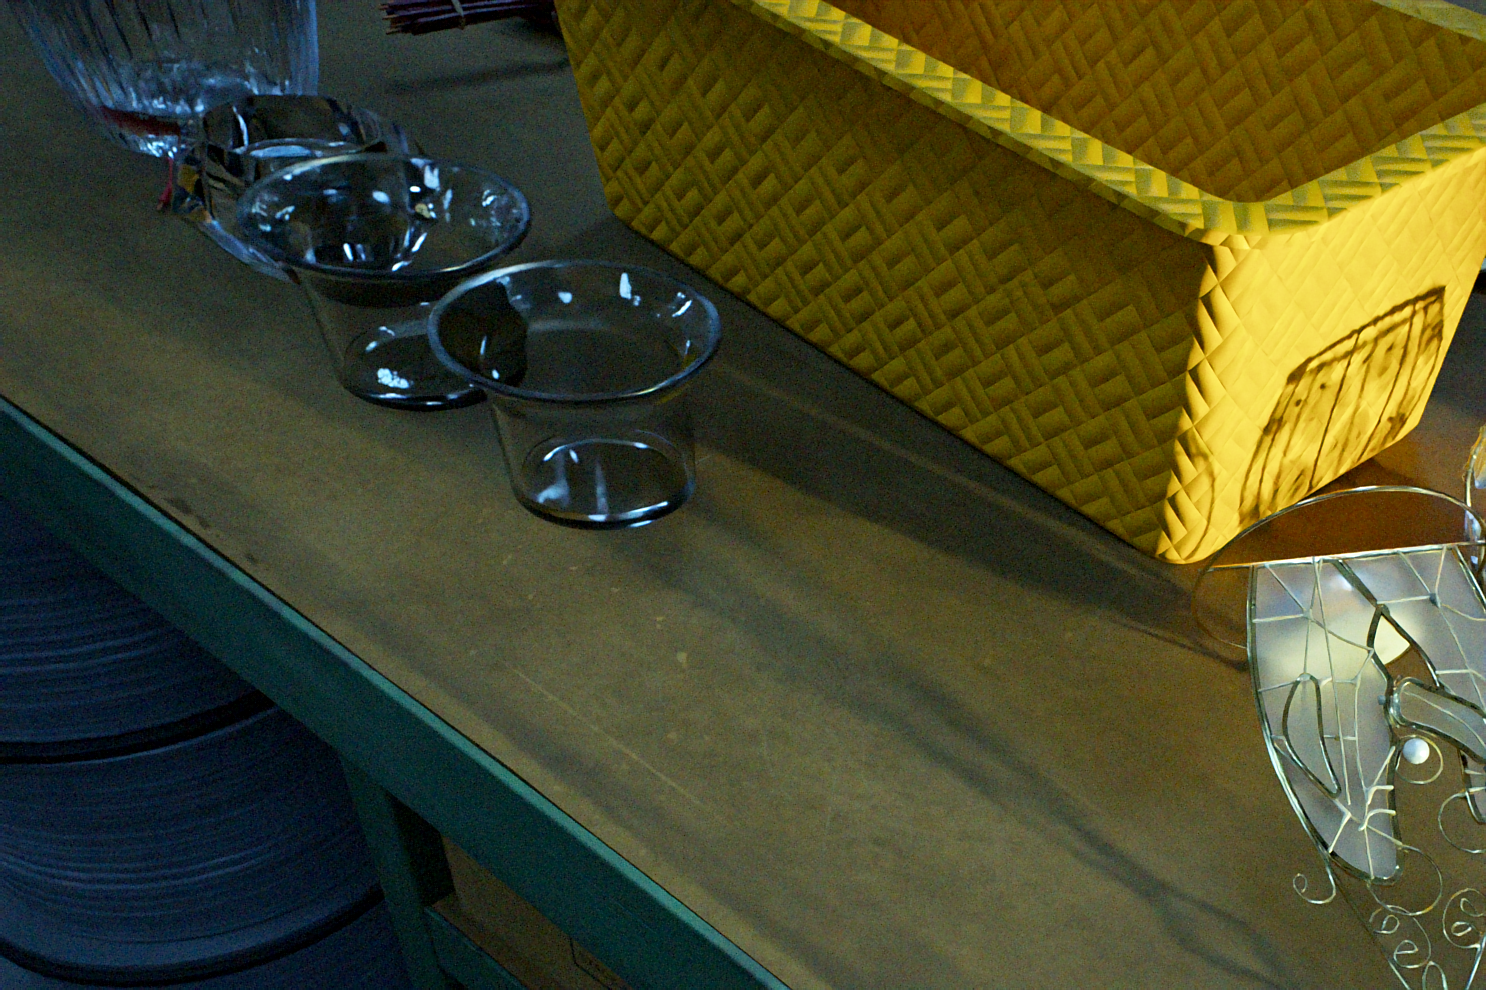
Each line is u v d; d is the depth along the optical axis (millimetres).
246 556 426
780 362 525
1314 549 473
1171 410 419
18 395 468
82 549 623
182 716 1037
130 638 988
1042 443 466
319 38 666
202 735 1042
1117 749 400
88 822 1074
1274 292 398
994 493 480
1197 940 356
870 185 462
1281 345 417
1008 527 468
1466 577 385
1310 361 434
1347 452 489
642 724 392
